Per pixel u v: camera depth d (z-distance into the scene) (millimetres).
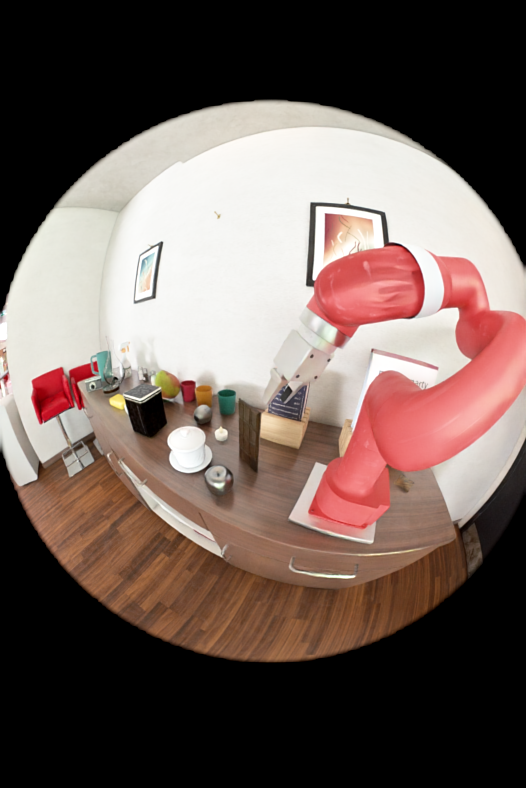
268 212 437
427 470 328
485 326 73
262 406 689
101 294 1023
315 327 194
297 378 237
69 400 704
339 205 335
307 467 399
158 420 448
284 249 478
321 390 589
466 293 89
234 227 496
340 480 251
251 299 574
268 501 297
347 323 154
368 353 496
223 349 674
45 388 520
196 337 704
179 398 681
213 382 741
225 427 535
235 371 684
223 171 376
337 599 314
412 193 183
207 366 727
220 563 574
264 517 259
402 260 93
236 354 660
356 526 214
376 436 140
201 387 776
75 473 648
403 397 122
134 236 673
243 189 413
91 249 640
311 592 400
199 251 574
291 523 248
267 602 344
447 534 106
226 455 416
